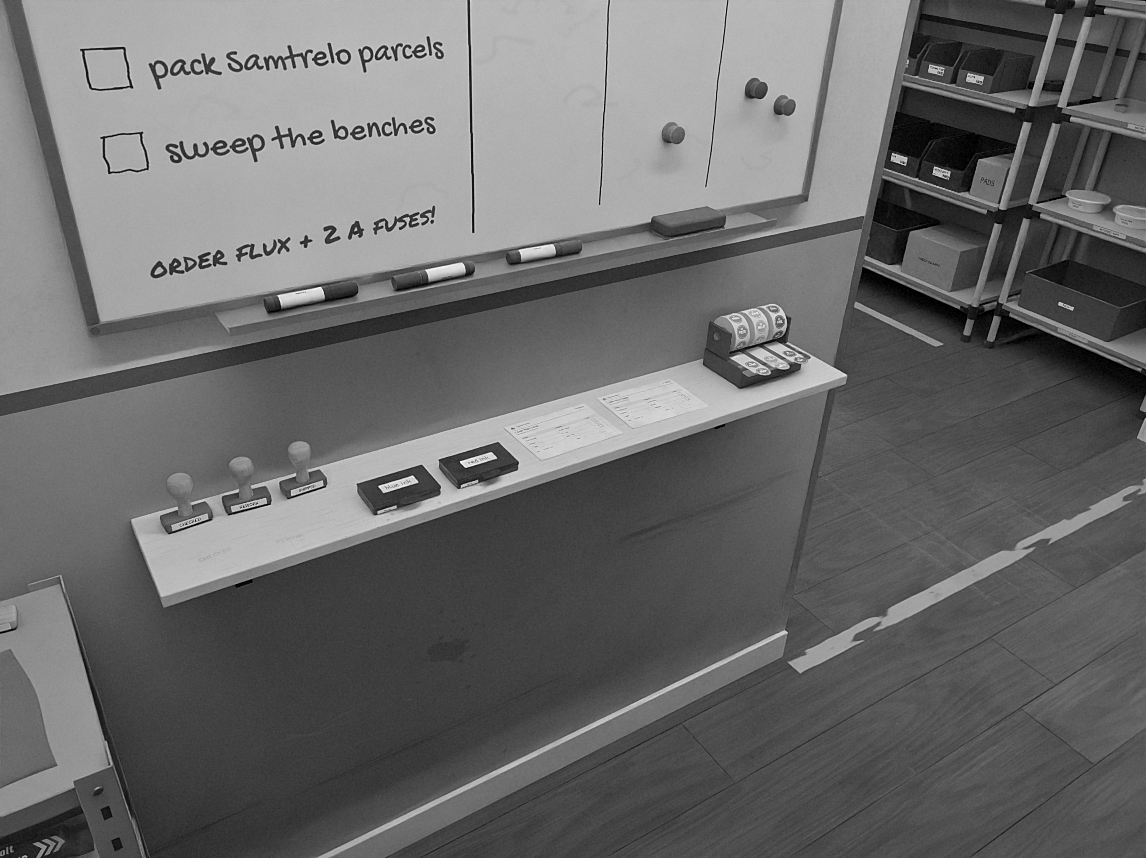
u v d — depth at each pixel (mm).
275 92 1036
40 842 1239
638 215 1396
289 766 1549
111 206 999
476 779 1849
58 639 1076
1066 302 3513
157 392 1134
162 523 1167
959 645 2340
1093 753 2069
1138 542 2735
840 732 2089
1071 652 2335
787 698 2167
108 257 1020
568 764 1983
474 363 1374
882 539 2696
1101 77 3528
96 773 916
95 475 1140
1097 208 3424
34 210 974
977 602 2480
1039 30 3722
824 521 2758
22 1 877
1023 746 2077
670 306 1540
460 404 1395
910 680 2232
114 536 1190
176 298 1081
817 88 1476
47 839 1243
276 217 1101
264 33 1002
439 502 1247
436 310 1296
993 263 3953
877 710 2148
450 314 1312
